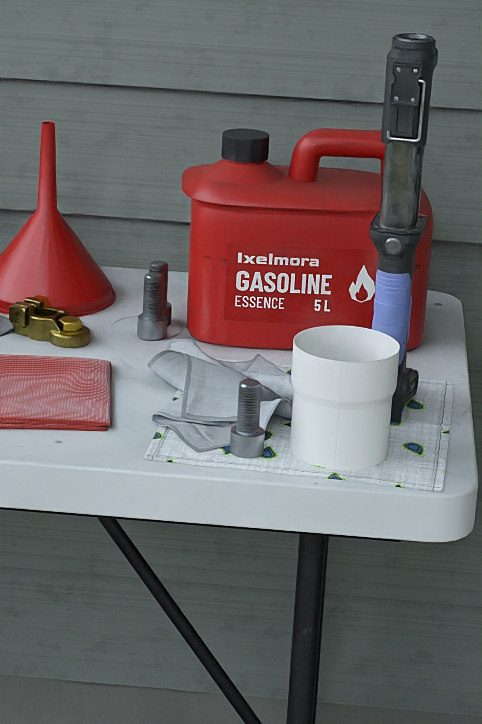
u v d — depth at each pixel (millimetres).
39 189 1942
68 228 1958
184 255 2093
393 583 2207
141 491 1575
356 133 1855
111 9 2001
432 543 2189
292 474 1578
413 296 1857
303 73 2003
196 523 1645
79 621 2266
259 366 1776
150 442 1629
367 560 2202
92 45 2013
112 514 1585
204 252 1839
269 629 2249
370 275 1837
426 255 1852
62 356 1819
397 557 2197
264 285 1838
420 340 1888
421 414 1719
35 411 1662
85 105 2043
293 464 1596
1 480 1582
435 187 2037
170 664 2272
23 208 2082
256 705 2293
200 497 1572
